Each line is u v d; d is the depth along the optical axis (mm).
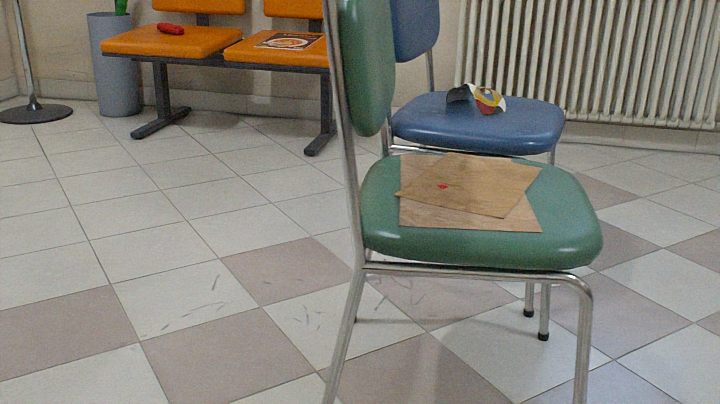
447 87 3042
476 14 2847
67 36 3402
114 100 3186
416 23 1676
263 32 2924
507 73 2956
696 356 1501
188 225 2090
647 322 1627
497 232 1038
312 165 2637
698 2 2563
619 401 1351
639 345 1536
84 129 3022
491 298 1717
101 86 3169
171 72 3340
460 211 1115
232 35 2915
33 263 1838
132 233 2028
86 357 1451
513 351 1503
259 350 1486
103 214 2154
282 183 2446
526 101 1835
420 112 1703
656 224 2175
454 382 1396
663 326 1612
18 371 1399
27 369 1406
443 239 1020
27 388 1349
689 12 2656
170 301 1670
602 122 2939
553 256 1000
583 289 1014
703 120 2752
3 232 2015
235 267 1842
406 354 1484
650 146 2920
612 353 1504
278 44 2693
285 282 1771
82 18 3344
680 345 1539
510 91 2857
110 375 1393
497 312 1655
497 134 1535
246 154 2744
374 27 1072
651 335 1575
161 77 3009
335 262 1882
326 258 1903
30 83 3156
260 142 2899
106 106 3201
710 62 2632
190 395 1340
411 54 1627
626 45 2686
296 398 1338
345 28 916
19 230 2031
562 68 2894
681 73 2678
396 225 1054
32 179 2430
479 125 1603
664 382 1411
